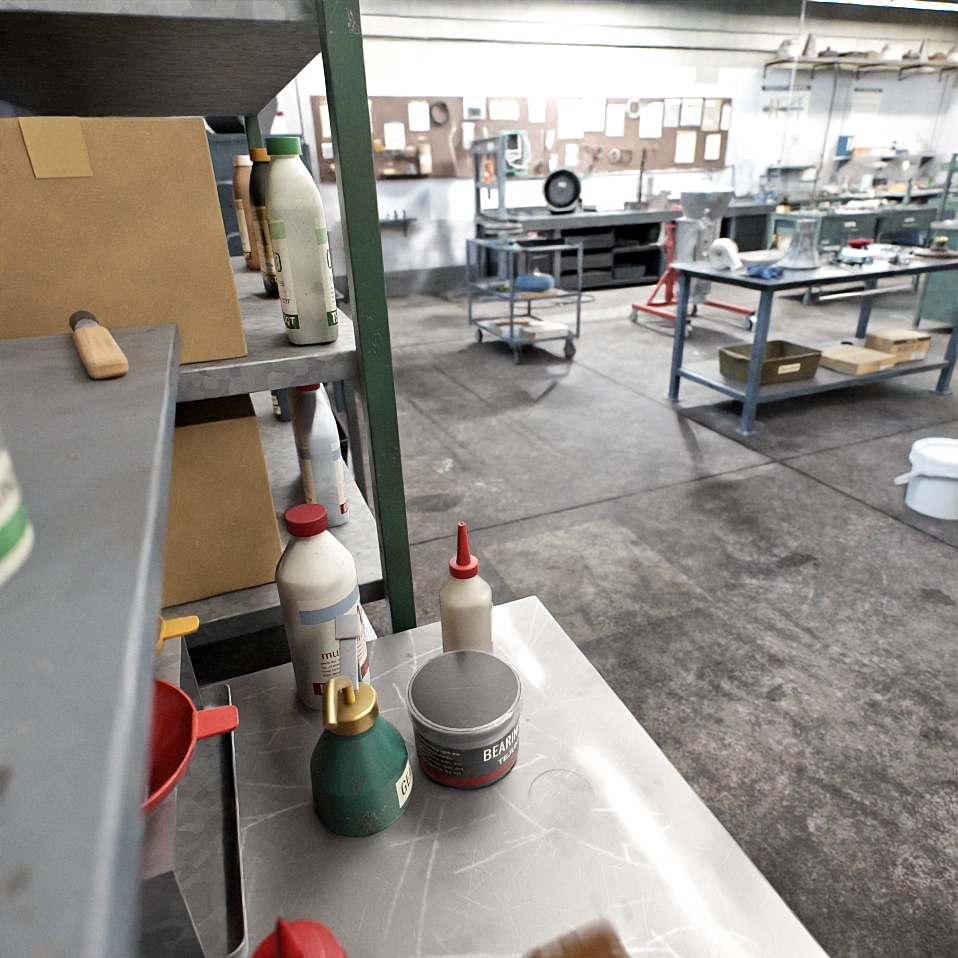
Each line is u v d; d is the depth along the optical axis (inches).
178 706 19.98
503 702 24.14
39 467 11.61
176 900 17.45
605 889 20.96
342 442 110.73
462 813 23.58
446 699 24.36
